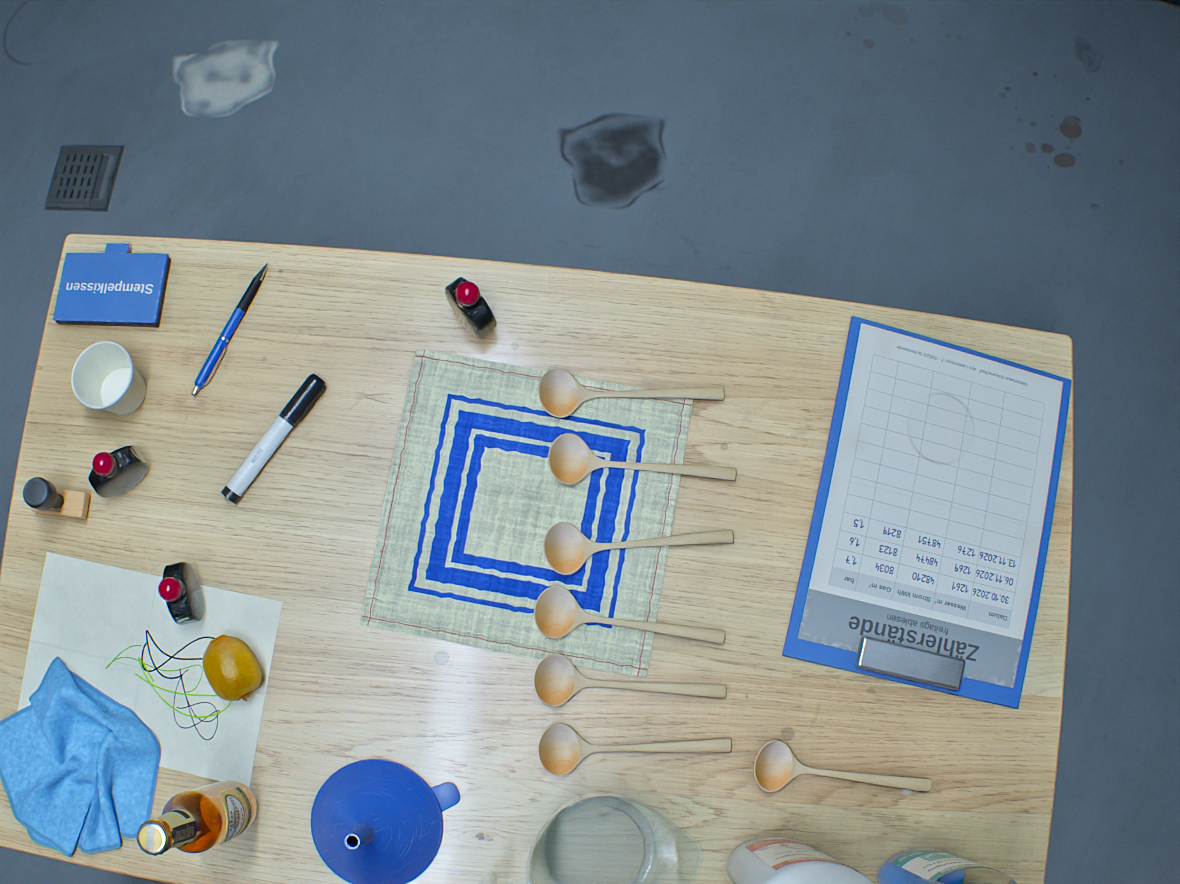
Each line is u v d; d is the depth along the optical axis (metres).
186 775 0.954
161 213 1.947
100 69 2.001
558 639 0.979
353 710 0.967
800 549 0.996
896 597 0.986
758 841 0.931
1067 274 1.950
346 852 0.901
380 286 1.033
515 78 1.998
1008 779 0.963
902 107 2.002
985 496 1.003
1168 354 1.928
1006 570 0.991
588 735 0.966
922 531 0.996
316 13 2.022
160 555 0.987
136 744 0.937
